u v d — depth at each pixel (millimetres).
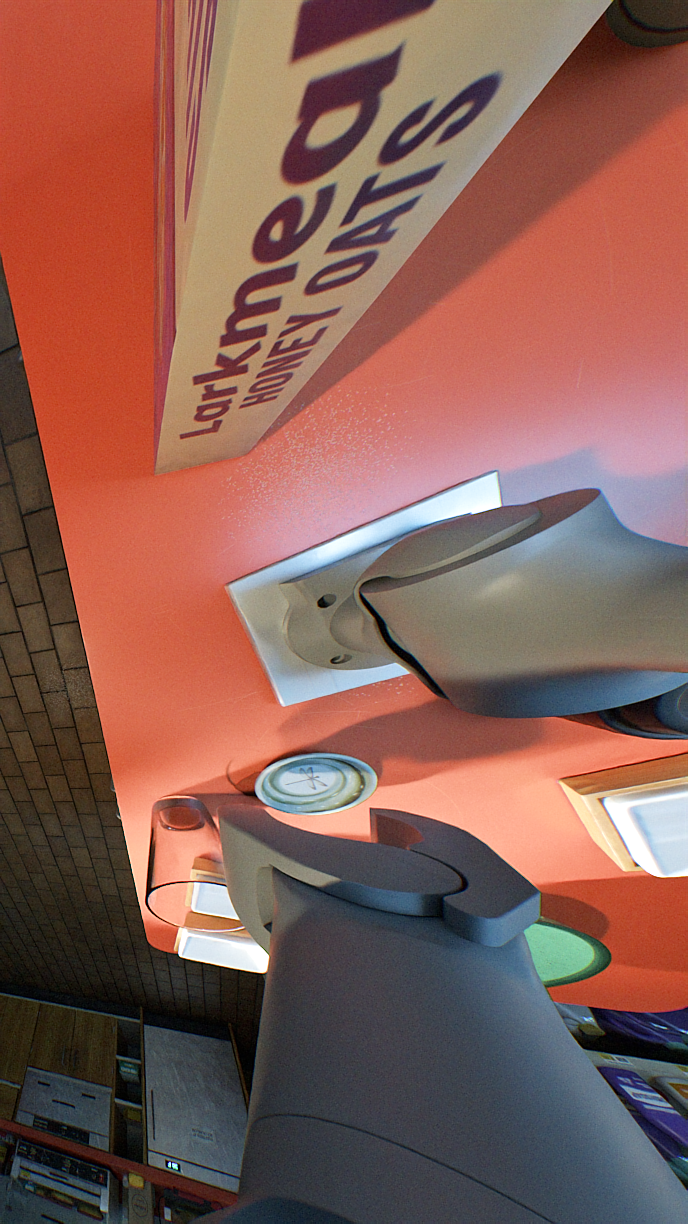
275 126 63
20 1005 2787
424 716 284
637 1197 51
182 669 309
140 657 311
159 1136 1989
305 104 61
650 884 319
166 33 108
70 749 1407
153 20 152
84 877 1877
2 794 1656
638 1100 920
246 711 316
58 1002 2815
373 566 167
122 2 151
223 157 67
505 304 170
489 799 309
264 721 318
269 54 55
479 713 171
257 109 61
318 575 217
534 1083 64
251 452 220
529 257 162
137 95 162
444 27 54
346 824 359
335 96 60
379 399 196
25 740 1436
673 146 141
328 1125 62
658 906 329
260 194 74
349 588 219
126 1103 2145
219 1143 1924
